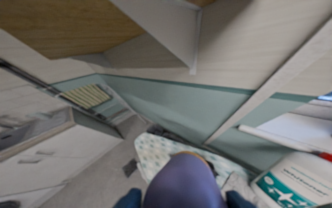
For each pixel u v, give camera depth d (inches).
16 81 28.08
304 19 3.82
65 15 3.60
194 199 2.48
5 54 24.94
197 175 3.21
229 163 12.31
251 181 10.45
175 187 2.78
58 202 32.89
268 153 12.50
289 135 8.96
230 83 7.91
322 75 4.67
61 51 10.48
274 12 4.10
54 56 13.13
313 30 3.89
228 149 19.88
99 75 42.42
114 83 36.55
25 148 22.45
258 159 15.46
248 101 7.71
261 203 8.96
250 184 9.73
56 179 32.58
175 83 12.58
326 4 3.36
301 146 7.99
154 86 17.20
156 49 9.84
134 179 35.32
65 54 13.14
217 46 6.37
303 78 5.14
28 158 24.21
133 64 15.38
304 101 5.90
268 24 4.44
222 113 11.66
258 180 9.13
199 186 2.79
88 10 3.55
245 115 9.69
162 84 14.87
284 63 4.92
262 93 6.57
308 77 5.00
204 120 16.00
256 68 6.04
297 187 7.02
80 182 37.41
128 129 60.45
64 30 4.97
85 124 33.77
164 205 2.51
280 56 5.01
